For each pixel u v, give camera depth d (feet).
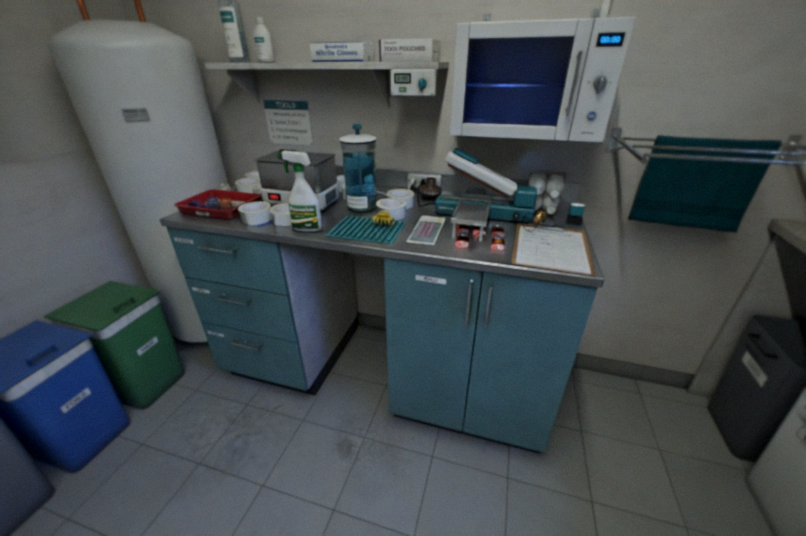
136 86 4.371
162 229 5.221
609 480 4.564
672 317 5.325
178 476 4.645
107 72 4.216
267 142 5.882
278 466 4.750
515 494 4.424
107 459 4.850
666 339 5.520
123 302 4.973
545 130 3.727
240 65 4.674
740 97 3.917
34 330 4.597
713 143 3.825
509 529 4.095
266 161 4.447
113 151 4.657
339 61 4.420
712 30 3.727
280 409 5.533
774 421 4.329
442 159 5.185
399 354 4.445
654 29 3.853
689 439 5.050
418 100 4.892
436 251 3.665
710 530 4.073
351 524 4.149
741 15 3.614
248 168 6.237
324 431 5.196
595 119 3.553
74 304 5.088
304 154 3.725
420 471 4.680
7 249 4.591
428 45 4.065
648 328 5.518
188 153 5.005
